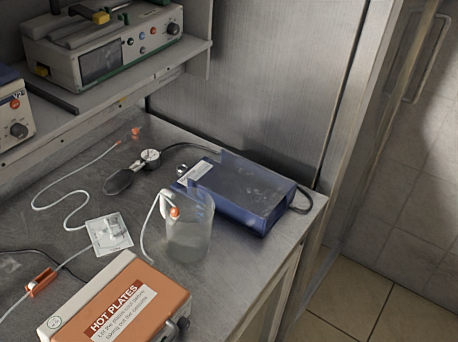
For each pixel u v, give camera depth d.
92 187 1.010
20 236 0.893
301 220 0.950
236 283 0.822
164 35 0.885
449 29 1.266
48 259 0.847
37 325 0.746
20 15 0.815
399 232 1.737
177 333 0.671
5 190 0.954
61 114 0.716
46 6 0.852
